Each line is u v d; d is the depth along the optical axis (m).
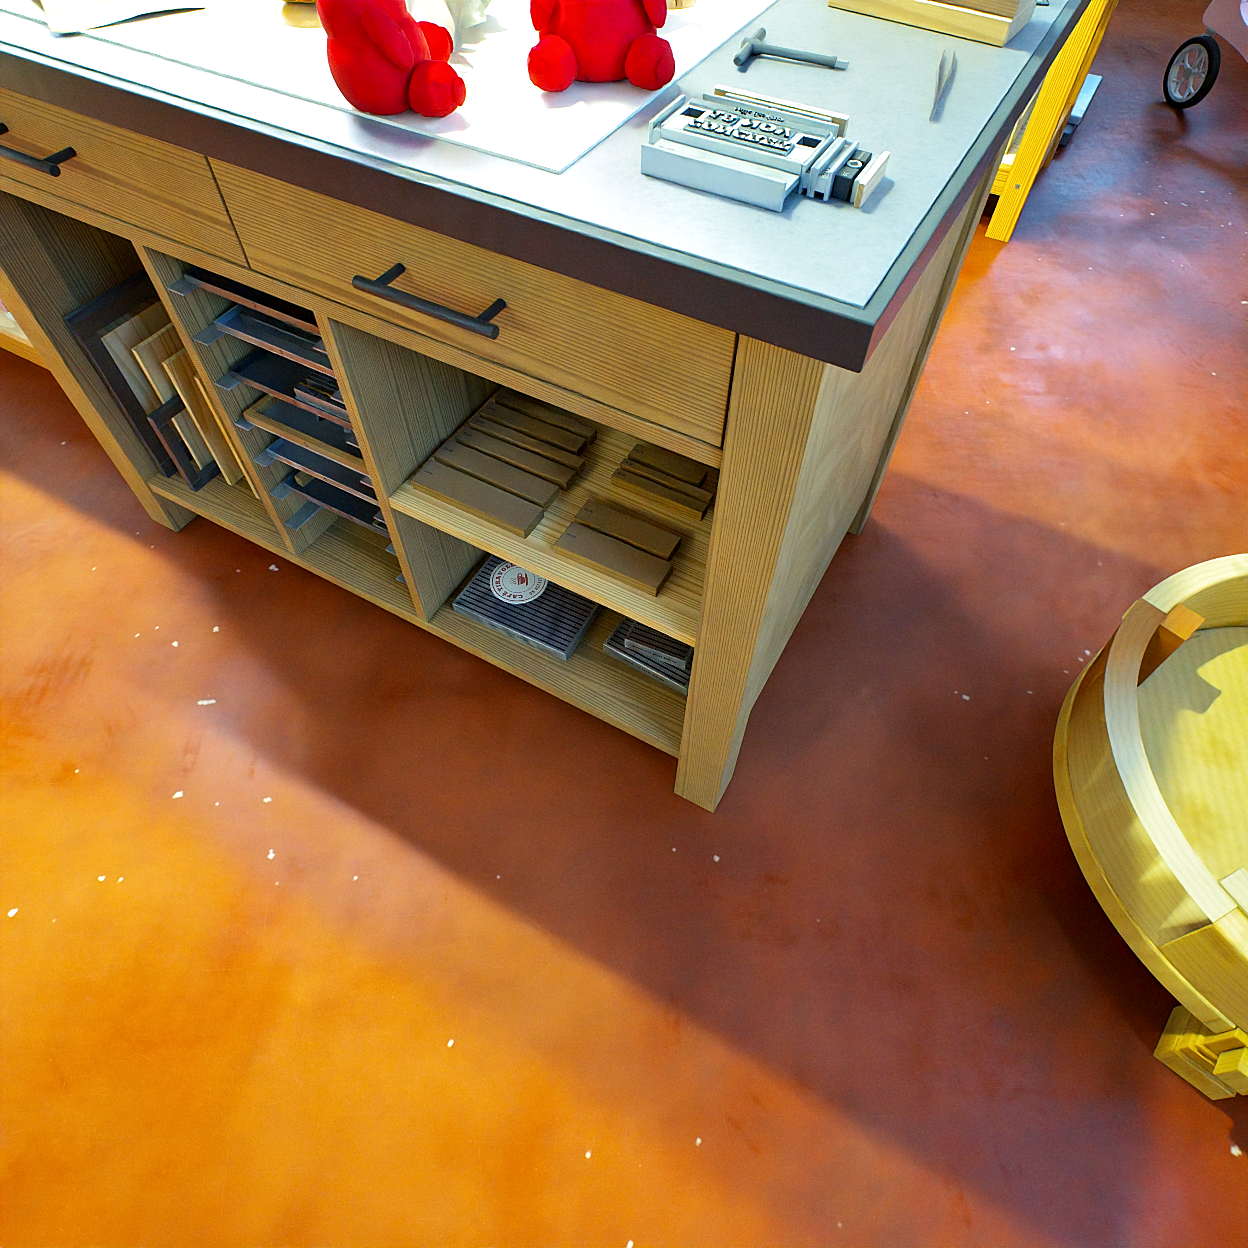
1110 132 2.624
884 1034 1.071
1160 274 2.140
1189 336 1.980
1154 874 0.947
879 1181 0.977
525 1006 1.088
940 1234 0.948
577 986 1.103
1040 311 2.037
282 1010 1.083
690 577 0.990
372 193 0.626
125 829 1.228
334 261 0.767
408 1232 0.945
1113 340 1.968
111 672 1.392
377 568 1.358
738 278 0.524
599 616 1.303
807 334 0.524
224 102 0.665
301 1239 0.941
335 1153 0.990
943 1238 0.946
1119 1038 1.071
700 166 0.573
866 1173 0.982
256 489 1.311
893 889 1.184
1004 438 1.758
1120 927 1.032
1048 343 1.959
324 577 1.371
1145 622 1.121
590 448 1.124
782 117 0.618
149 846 1.213
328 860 1.202
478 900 1.170
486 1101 1.023
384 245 0.718
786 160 0.572
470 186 0.589
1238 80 2.871
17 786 1.267
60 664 1.400
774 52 0.719
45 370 1.870
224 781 1.275
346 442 1.113
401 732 1.328
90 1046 1.056
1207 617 1.244
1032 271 2.143
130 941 1.133
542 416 1.137
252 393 1.145
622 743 1.319
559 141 0.623
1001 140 0.695
